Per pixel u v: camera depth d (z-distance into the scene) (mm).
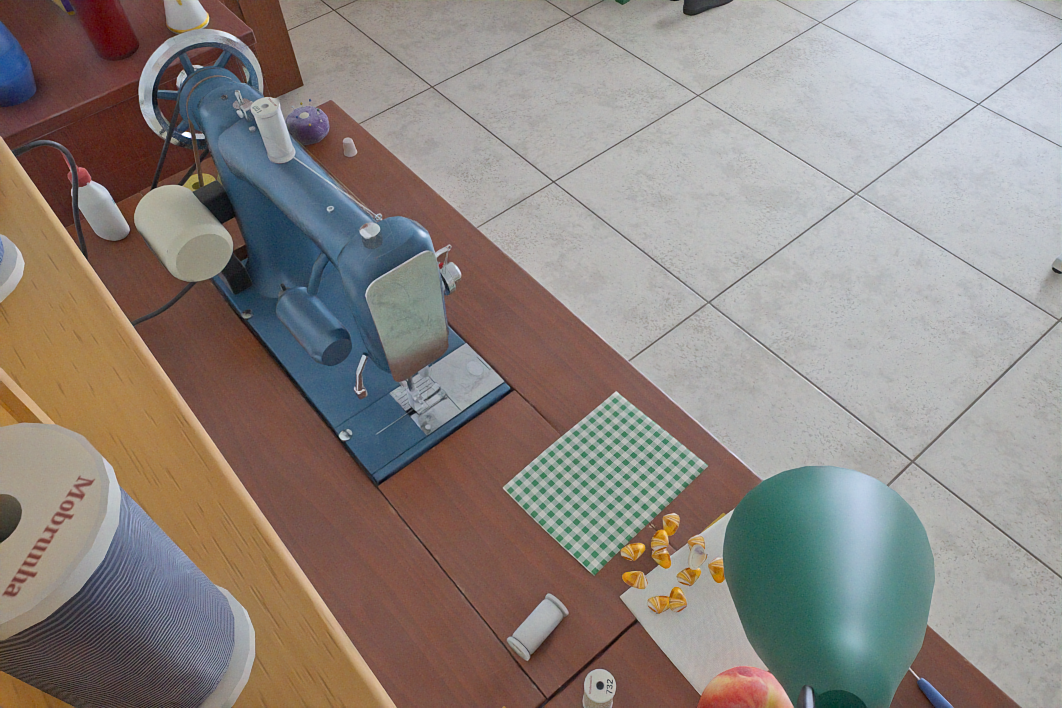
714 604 751
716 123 2338
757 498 484
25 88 1074
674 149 2276
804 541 427
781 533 442
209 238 852
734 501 812
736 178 2199
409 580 773
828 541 422
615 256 2042
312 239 754
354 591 768
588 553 783
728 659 721
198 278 875
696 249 2049
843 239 2055
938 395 1773
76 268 188
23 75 1061
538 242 2078
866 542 422
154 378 169
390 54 2583
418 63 2551
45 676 98
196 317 972
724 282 1981
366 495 827
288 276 974
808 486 466
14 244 190
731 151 2265
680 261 2026
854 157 2236
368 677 133
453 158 2280
